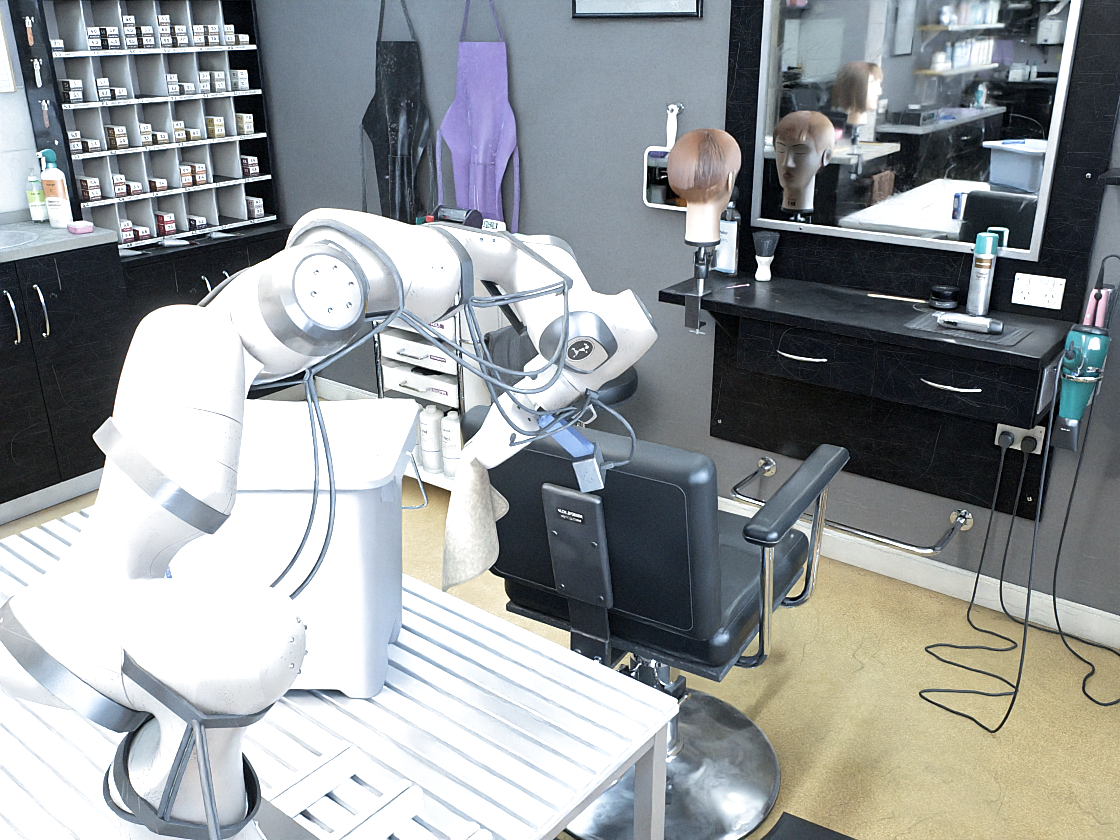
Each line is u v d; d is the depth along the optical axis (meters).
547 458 1.704
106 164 3.600
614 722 1.326
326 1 3.736
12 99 3.467
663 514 1.629
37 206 3.505
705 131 2.572
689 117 2.976
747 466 3.225
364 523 1.270
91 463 3.517
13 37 3.430
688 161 2.534
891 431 2.869
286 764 1.268
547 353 1.239
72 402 3.413
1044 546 2.720
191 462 0.856
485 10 3.308
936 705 2.461
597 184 3.247
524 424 1.303
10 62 3.420
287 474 1.497
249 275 0.945
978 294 2.530
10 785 1.229
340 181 3.989
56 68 3.553
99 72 3.675
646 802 1.416
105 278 3.408
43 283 3.247
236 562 1.292
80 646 0.806
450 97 3.512
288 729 1.320
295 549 1.282
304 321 0.905
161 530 0.854
